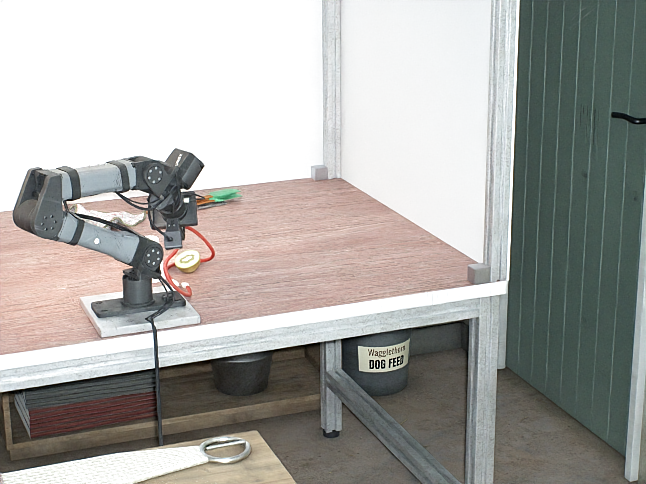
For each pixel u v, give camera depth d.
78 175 2.507
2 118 3.381
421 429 4.014
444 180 3.124
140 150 3.543
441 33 3.045
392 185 3.415
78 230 2.535
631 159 3.598
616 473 3.731
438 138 3.127
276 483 1.987
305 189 3.633
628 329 3.712
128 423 3.917
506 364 4.452
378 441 3.938
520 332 4.330
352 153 3.646
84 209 3.297
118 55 3.447
